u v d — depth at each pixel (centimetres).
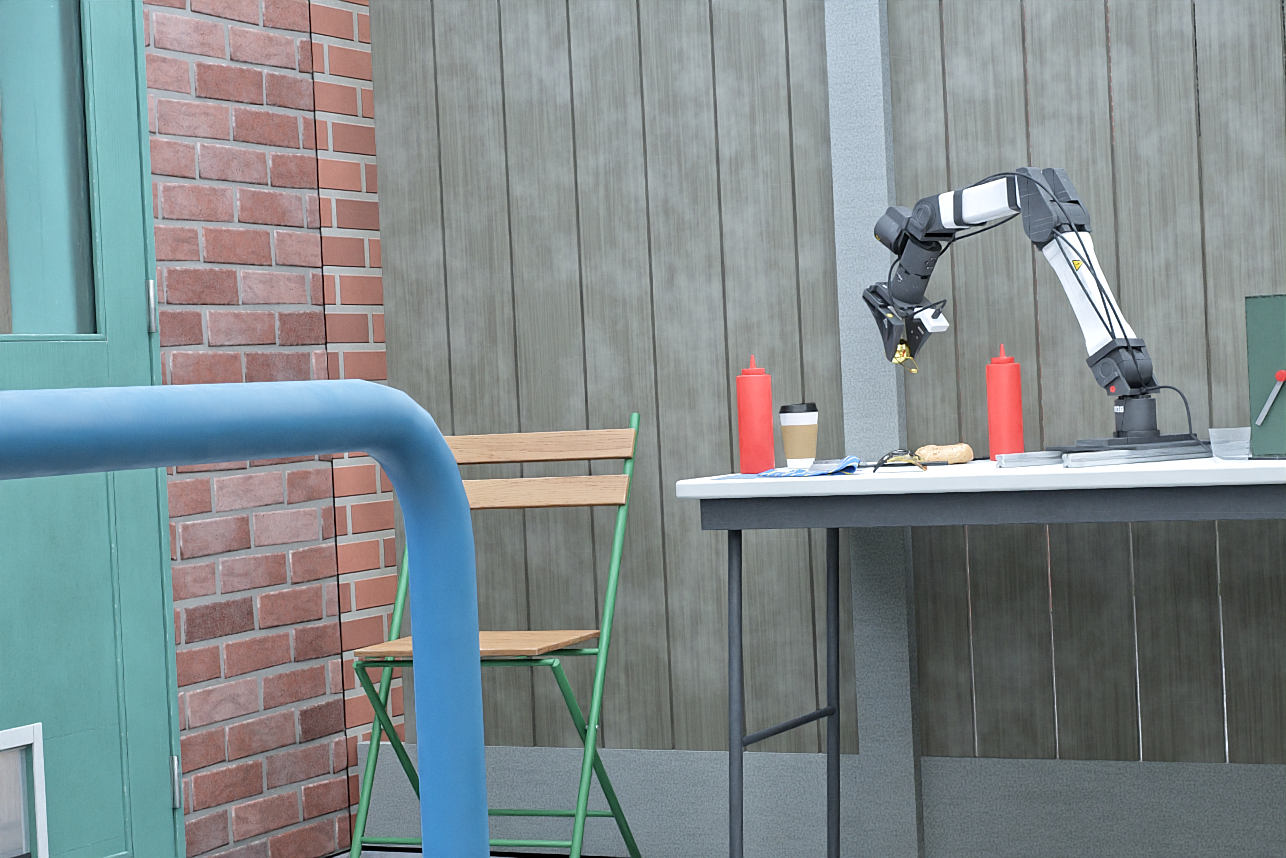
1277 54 407.6
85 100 425.3
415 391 482.5
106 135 428.4
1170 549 418.3
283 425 80.3
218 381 454.3
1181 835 418.6
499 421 474.5
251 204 465.4
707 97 453.0
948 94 432.7
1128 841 422.6
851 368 438.1
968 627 435.1
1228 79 411.2
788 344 447.6
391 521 504.8
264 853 461.8
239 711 456.6
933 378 435.7
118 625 426.7
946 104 434.6
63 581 415.3
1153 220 417.6
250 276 464.6
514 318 473.2
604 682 466.5
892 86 437.2
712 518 388.4
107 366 426.4
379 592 499.9
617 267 462.2
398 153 482.3
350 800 487.8
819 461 406.3
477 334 475.9
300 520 476.4
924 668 438.4
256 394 79.6
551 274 468.4
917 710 438.1
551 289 468.5
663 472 459.5
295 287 477.7
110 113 429.6
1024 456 380.4
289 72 478.7
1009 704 431.7
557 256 467.7
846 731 445.3
